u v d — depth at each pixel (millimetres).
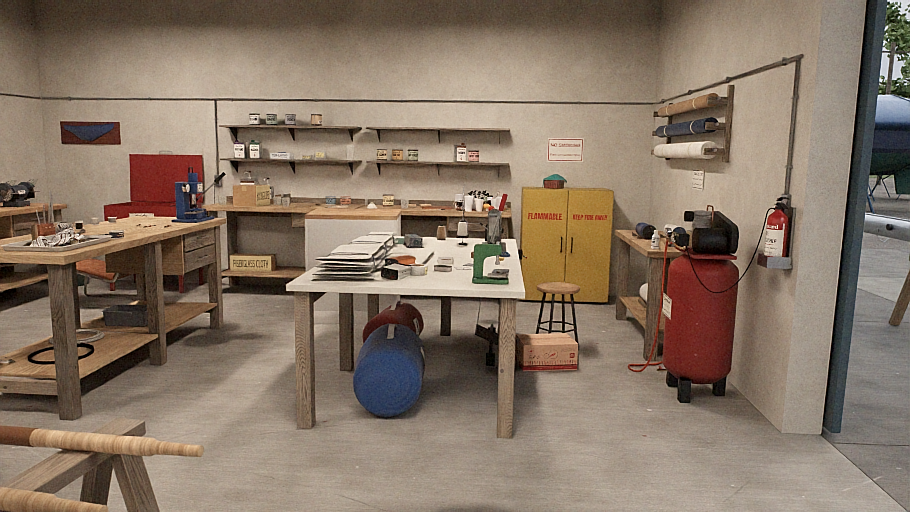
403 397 3525
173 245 4692
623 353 4834
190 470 2958
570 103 6565
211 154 6936
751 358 3906
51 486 1471
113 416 3538
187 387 3994
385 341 3668
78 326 4445
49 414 3546
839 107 3200
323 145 6833
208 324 5448
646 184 6646
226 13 6704
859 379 4328
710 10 4854
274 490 2798
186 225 4720
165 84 6861
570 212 6276
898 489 2876
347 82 6717
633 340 5180
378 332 3905
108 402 3732
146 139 6965
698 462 3117
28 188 6116
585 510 2680
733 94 4319
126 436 1595
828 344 3378
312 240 5411
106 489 1793
